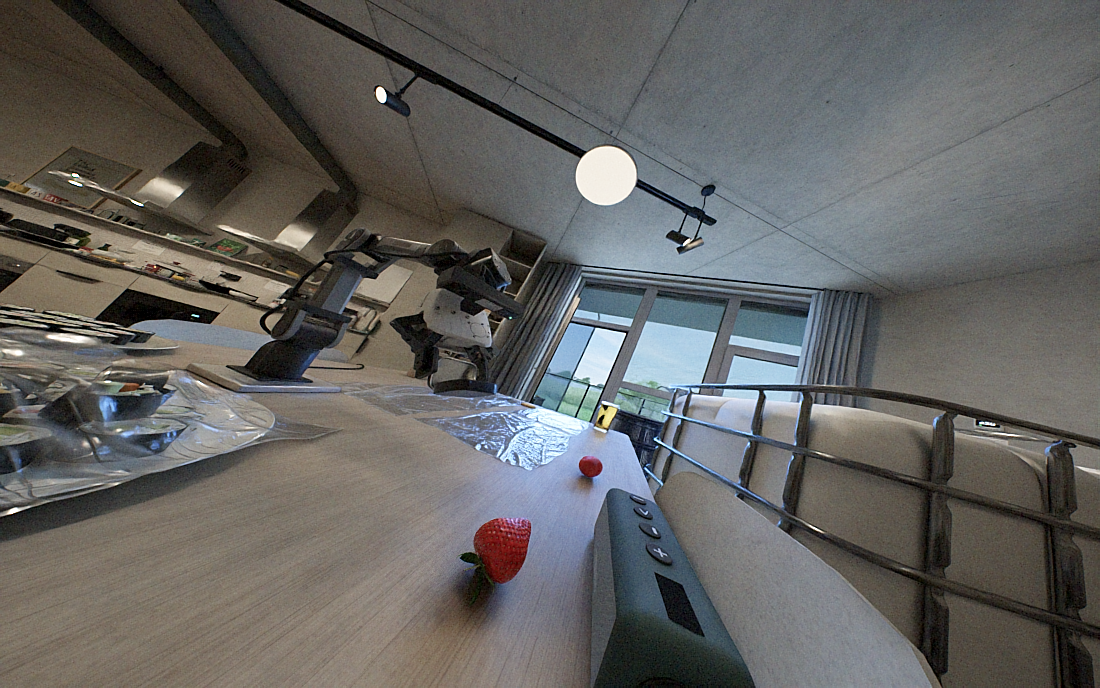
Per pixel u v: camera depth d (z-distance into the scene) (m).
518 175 1.908
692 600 0.122
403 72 1.405
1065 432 0.455
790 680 0.188
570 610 0.152
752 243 1.930
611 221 2.122
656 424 1.650
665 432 1.277
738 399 0.955
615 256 2.623
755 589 0.260
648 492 0.408
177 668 0.087
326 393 0.454
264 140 2.340
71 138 2.189
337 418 0.351
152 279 1.772
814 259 1.916
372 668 0.101
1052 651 0.398
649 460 1.532
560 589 0.166
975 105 0.952
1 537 0.109
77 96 2.237
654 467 1.224
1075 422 1.214
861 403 1.915
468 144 1.757
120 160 2.258
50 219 2.080
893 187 1.295
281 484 0.190
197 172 2.210
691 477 0.484
